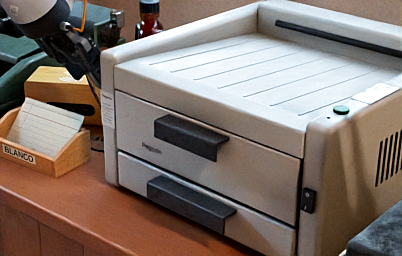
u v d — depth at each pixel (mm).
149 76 1004
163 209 1081
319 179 864
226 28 1194
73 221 1051
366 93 925
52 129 1209
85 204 1091
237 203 964
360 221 957
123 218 1059
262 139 902
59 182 1147
